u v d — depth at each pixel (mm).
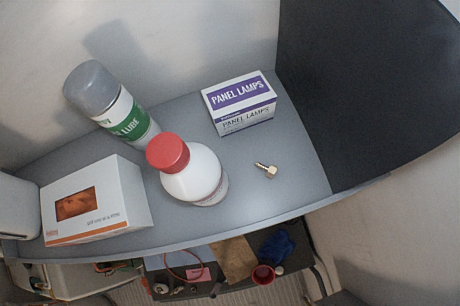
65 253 310
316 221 800
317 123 273
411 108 100
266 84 287
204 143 346
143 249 283
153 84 340
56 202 276
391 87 114
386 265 318
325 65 198
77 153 388
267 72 381
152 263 987
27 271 803
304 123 322
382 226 334
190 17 236
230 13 245
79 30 192
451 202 139
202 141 348
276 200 295
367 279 409
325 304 531
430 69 69
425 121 89
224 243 977
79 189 270
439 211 166
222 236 273
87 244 312
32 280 702
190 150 192
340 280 624
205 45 292
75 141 402
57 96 276
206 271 935
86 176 276
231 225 292
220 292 892
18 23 123
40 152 395
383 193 319
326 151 270
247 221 290
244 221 291
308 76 249
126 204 256
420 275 188
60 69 233
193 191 198
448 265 113
